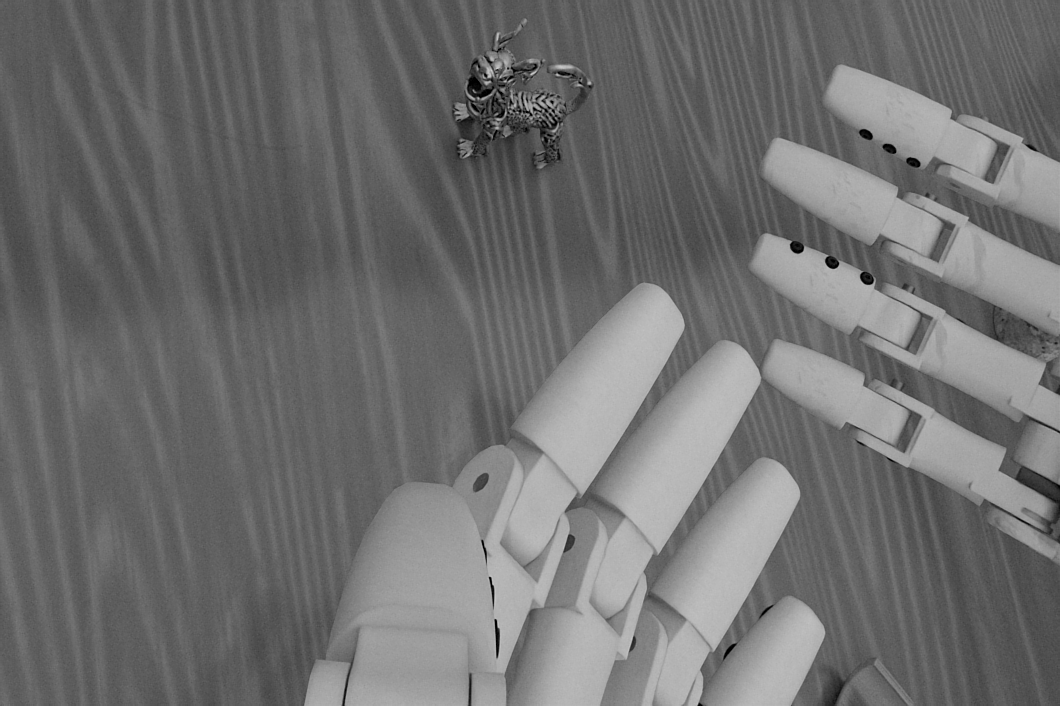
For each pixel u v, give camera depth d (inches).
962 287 9.45
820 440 14.72
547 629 5.73
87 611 10.11
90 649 10.02
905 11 18.26
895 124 9.40
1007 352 9.21
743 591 6.53
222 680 10.47
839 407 9.55
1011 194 9.22
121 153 11.51
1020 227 17.99
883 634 14.25
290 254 12.04
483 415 12.54
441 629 3.11
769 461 6.70
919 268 9.55
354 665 2.89
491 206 13.42
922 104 9.38
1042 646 15.50
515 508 5.44
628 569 6.10
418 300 12.59
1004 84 18.95
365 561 3.37
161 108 11.85
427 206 13.01
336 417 11.73
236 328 11.52
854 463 14.88
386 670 2.86
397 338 12.33
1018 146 9.20
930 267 9.42
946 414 15.95
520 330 13.09
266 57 12.61
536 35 14.52
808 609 6.85
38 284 10.74
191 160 11.84
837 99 9.50
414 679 2.81
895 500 15.02
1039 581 15.84
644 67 15.23
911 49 18.03
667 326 5.86
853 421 9.57
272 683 10.66
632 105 14.93
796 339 15.06
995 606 15.30
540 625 5.78
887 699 13.48
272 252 11.95
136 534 10.50
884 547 14.69
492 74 11.84
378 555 3.36
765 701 6.65
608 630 5.84
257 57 12.56
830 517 14.42
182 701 10.25
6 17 11.35
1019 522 9.00
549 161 13.81
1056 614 15.81
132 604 10.30
